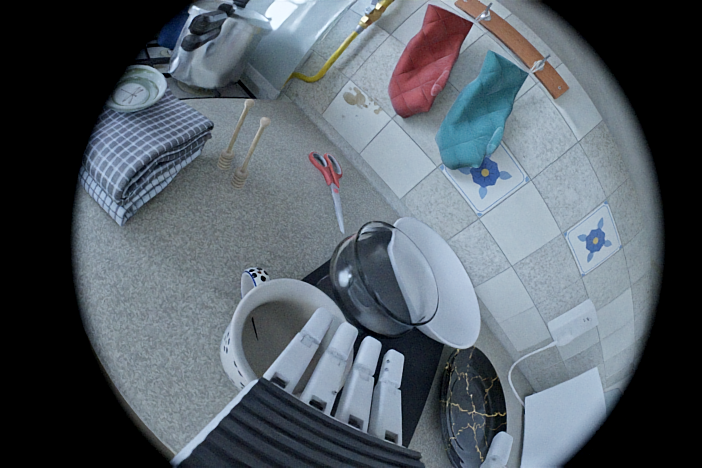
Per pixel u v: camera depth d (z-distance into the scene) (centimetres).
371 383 11.7
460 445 25.3
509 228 46.5
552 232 42.1
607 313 39.9
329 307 17.0
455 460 21.2
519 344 56.5
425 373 31.2
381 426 8.9
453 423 27.7
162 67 31.1
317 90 50.8
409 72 37.9
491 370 40.3
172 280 16.4
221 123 31.3
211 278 19.5
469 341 34.2
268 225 28.2
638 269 31.5
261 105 42.6
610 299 38.5
